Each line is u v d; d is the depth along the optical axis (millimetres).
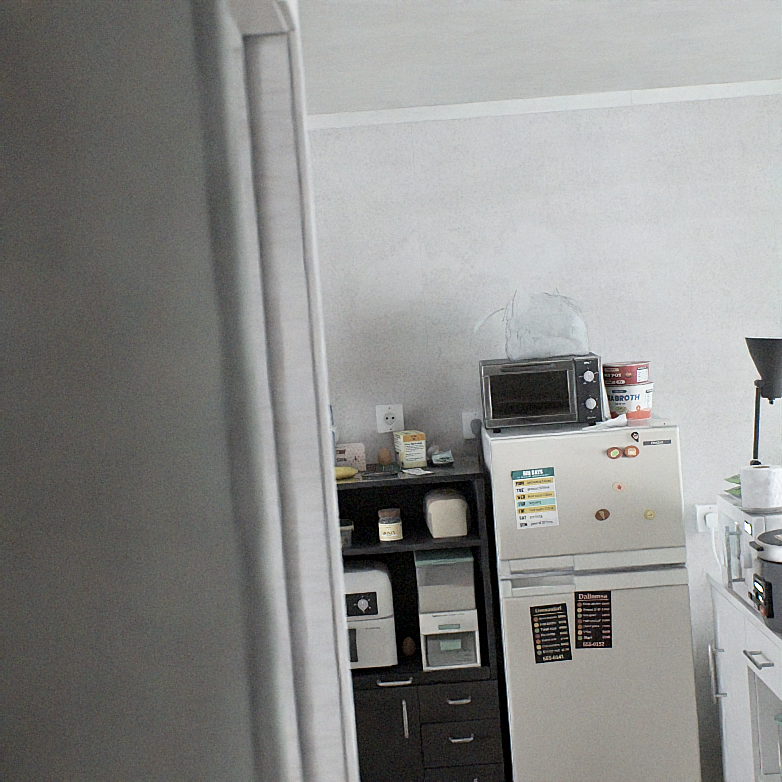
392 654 4806
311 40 3541
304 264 1787
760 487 4155
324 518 1805
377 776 4796
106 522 471
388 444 5185
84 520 439
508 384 5040
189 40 791
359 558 5192
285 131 1777
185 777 589
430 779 4798
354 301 5155
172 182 683
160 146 653
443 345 5165
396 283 5152
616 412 4916
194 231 750
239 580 832
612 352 5169
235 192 843
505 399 4926
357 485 4736
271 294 1789
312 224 1789
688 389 5178
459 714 4785
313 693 1818
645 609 4686
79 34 488
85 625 429
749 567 4170
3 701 338
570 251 5148
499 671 5124
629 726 4708
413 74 4277
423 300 5156
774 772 4333
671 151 5129
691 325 5164
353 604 4787
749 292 5158
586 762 4715
